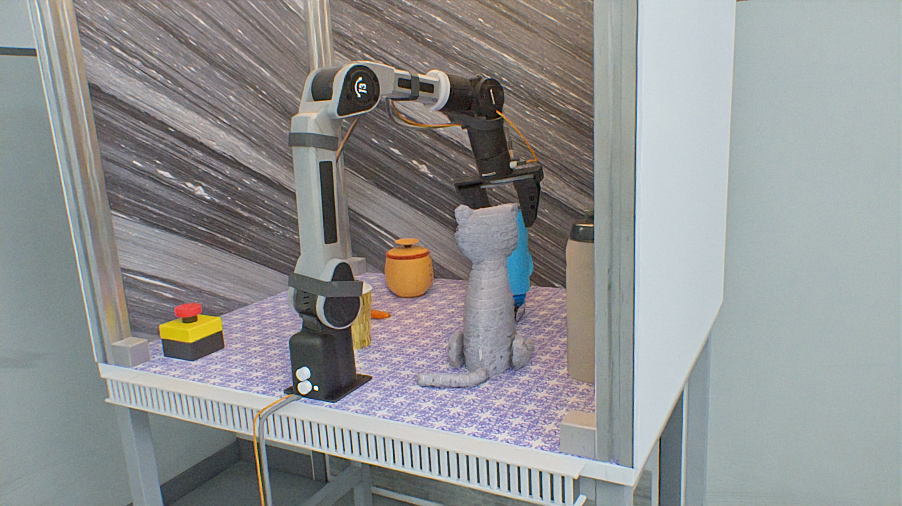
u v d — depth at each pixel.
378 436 0.826
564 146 1.326
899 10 1.147
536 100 1.331
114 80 1.106
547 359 1.020
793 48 1.230
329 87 0.887
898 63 1.164
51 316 1.664
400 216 1.541
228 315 1.333
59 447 1.705
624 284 0.670
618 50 0.631
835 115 1.223
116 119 1.113
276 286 1.466
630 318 0.675
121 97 1.119
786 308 1.335
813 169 1.259
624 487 0.732
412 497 1.915
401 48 1.442
